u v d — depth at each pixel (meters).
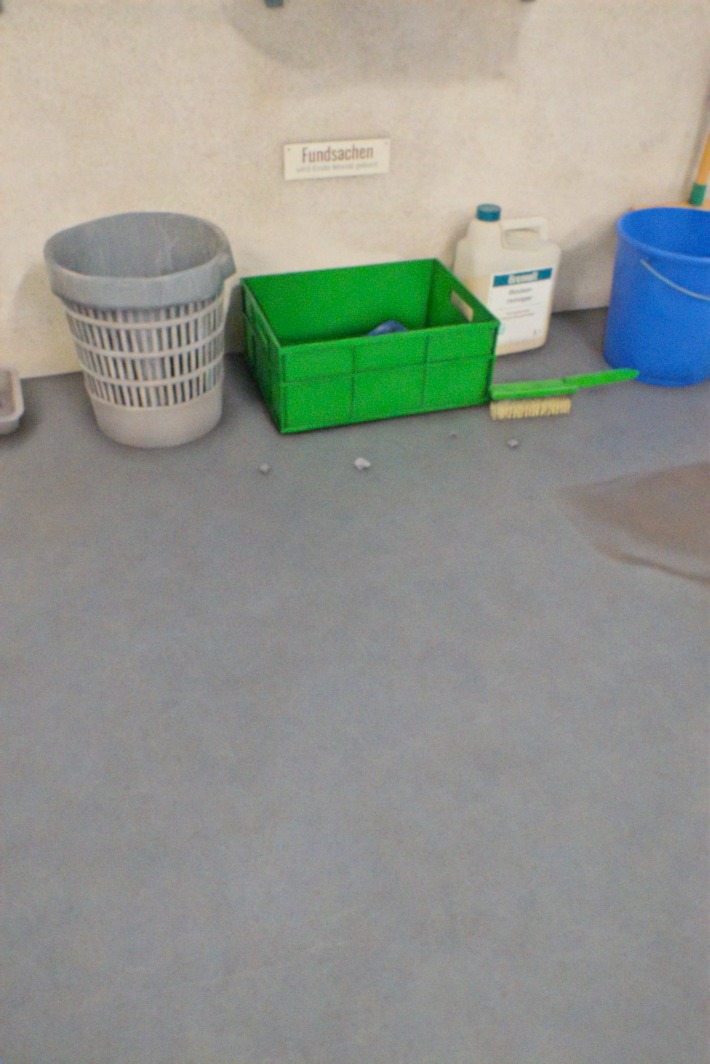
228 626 1.158
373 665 1.111
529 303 1.715
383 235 1.705
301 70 1.475
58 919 0.845
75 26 1.337
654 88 1.690
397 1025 0.779
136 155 1.477
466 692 1.080
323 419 1.526
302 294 1.677
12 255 1.514
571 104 1.660
